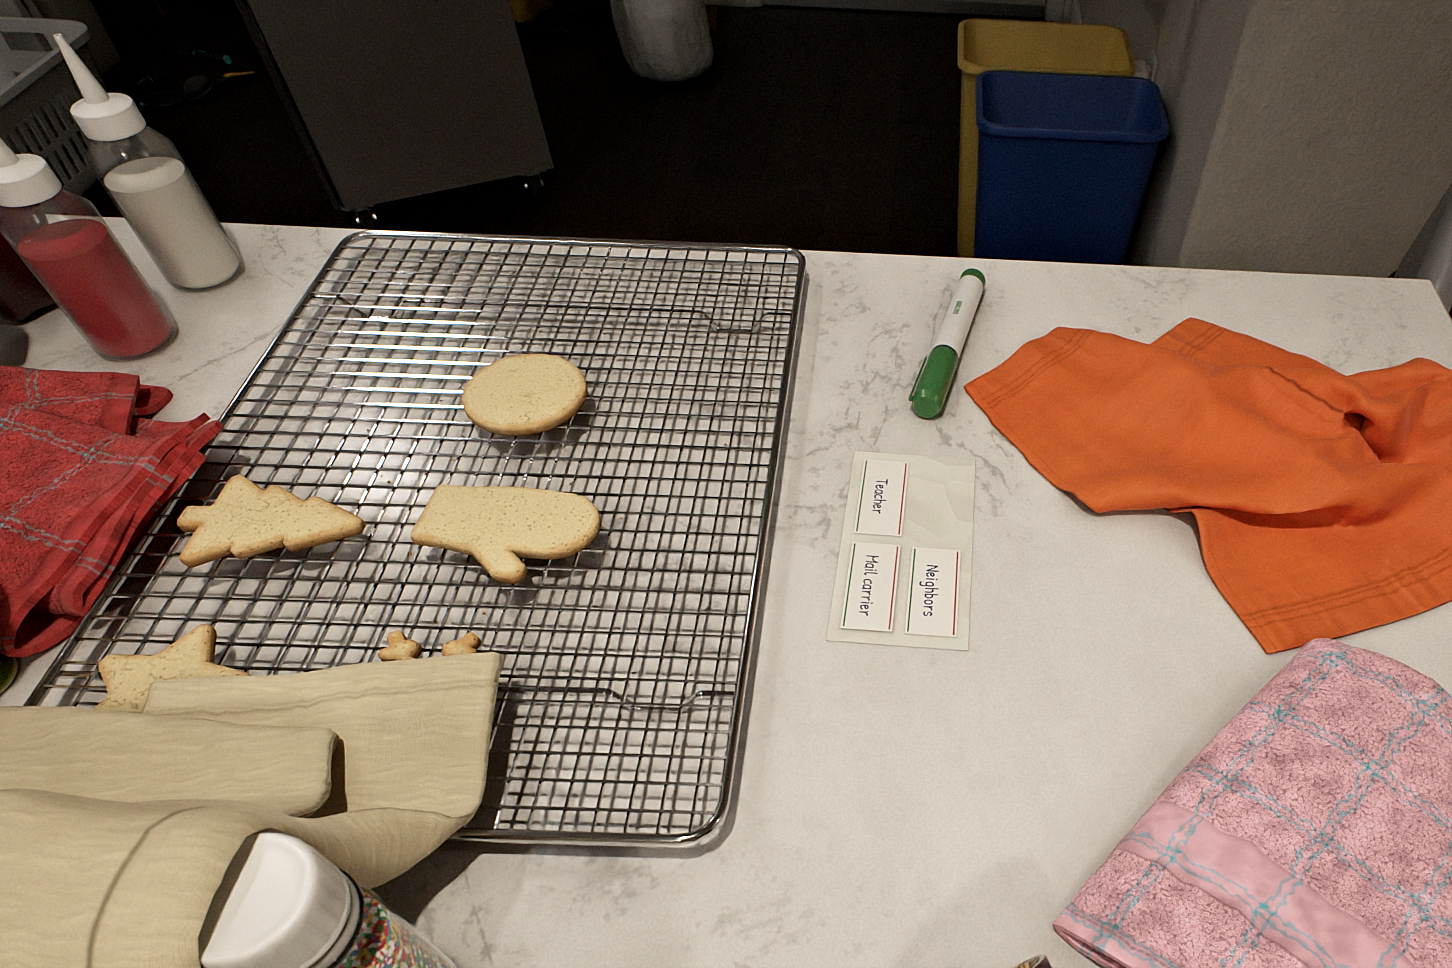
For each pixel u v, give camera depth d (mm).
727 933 357
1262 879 344
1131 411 532
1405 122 1519
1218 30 1556
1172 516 496
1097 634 448
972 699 424
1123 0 2339
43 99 2197
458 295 593
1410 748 374
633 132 2622
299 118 2216
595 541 473
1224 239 1690
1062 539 484
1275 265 1727
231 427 515
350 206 2159
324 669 389
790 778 397
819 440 523
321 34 1909
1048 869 376
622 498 492
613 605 449
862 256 633
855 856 377
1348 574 472
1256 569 473
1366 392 503
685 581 460
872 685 427
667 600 452
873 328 586
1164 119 1781
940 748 408
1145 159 1794
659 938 355
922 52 2989
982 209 1901
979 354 573
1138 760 408
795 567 467
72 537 422
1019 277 624
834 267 624
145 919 229
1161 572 473
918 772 401
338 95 1996
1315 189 1612
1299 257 1713
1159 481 485
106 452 455
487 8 2004
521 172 2273
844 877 372
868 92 2811
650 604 450
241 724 365
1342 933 333
